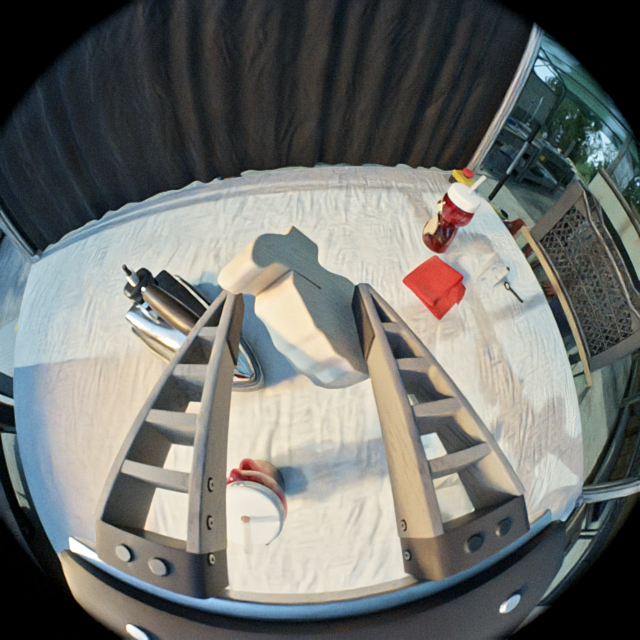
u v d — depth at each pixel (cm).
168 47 19.7
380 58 33.3
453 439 6.1
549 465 36.7
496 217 67.5
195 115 38.5
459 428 5.8
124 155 39.1
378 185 63.3
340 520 32.6
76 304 41.1
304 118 48.9
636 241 25.4
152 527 27.2
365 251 53.0
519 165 230.4
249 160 57.8
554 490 33.4
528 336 50.2
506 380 44.9
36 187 27.6
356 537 31.4
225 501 5.2
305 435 38.0
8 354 82.5
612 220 36.3
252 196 56.6
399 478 5.3
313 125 50.6
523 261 61.0
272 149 55.1
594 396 125.6
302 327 7.7
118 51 12.8
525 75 24.3
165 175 51.1
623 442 83.1
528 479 35.6
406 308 48.7
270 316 8.3
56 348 36.3
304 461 36.3
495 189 141.0
